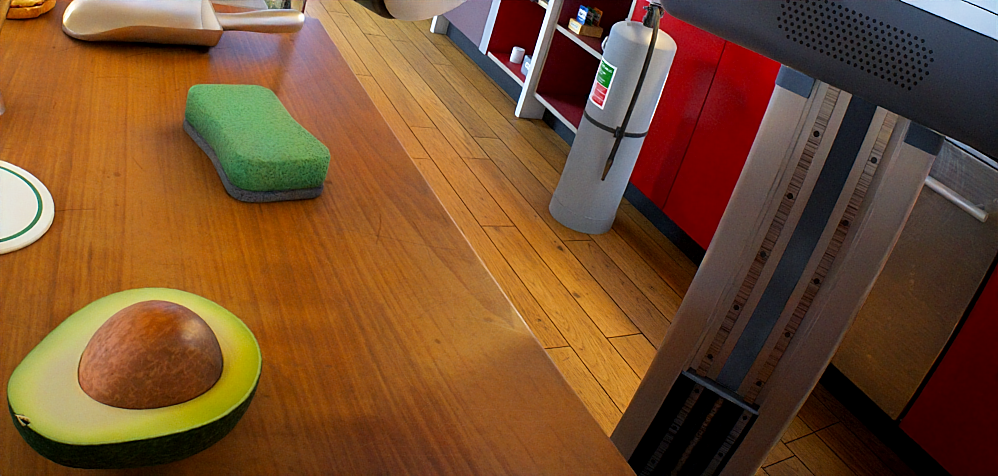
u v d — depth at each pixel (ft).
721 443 2.354
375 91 9.530
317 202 1.533
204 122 1.595
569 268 6.497
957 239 4.182
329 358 1.082
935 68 1.187
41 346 0.753
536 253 6.640
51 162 1.374
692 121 7.073
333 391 1.011
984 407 3.591
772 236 2.019
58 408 0.674
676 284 6.556
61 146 1.442
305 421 0.937
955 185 4.300
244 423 0.901
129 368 0.725
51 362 0.735
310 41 2.483
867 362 4.612
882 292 4.672
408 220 1.555
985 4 1.114
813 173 1.969
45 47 1.869
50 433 0.636
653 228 7.604
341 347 1.115
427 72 10.696
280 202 1.494
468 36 11.554
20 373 0.699
